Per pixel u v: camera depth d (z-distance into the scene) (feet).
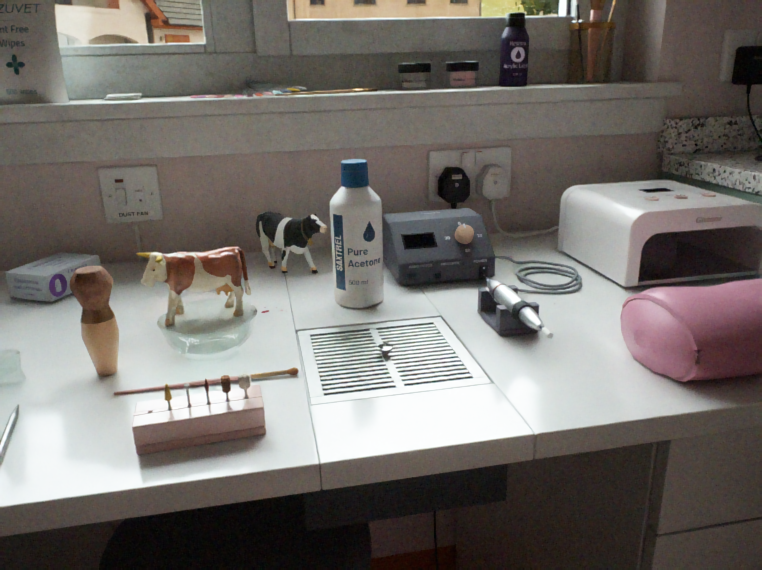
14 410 1.797
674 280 2.680
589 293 2.624
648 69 3.626
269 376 1.980
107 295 1.951
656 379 1.908
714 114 3.690
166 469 1.541
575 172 3.636
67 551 2.888
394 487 1.920
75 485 1.491
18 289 2.700
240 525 2.595
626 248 2.594
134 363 2.106
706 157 3.465
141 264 3.186
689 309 1.876
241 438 1.662
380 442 1.628
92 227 3.219
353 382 1.968
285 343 2.228
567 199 3.062
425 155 3.435
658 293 1.977
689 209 2.580
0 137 2.974
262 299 2.658
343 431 1.681
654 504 1.907
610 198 2.804
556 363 2.026
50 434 1.705
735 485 1.903
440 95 3.250
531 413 1.742
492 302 2.401
